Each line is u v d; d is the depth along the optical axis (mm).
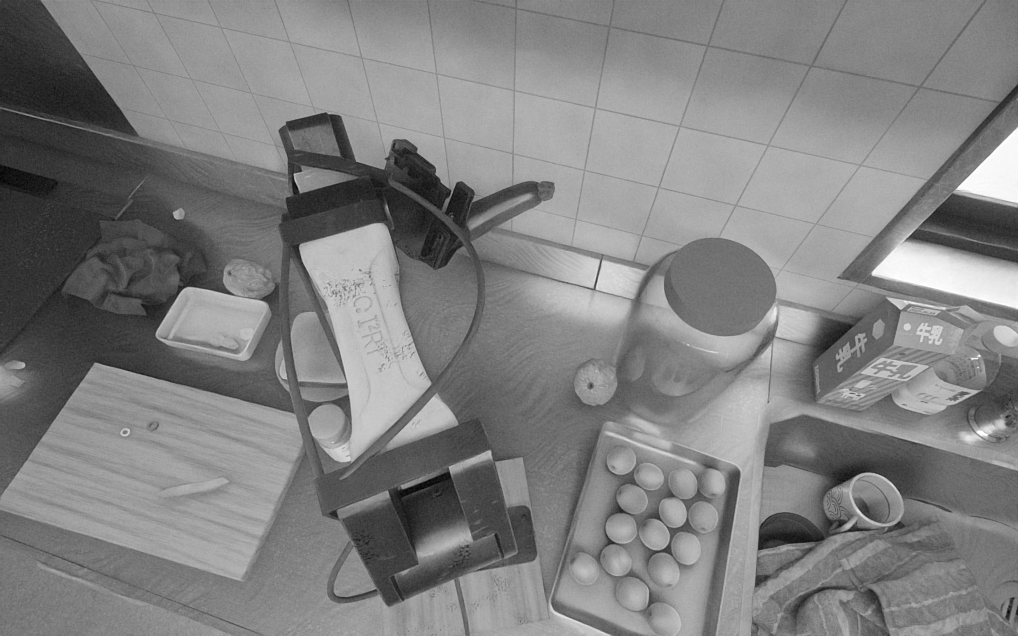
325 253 392
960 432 820
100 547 724
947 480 874
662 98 611
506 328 897
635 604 666
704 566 719
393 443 318
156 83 848
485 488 323
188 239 979
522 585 694
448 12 601
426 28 626
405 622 672
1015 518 910
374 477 300
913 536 874
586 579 682
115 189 1035
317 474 301
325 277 384
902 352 681
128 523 720
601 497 761
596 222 813
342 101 762
